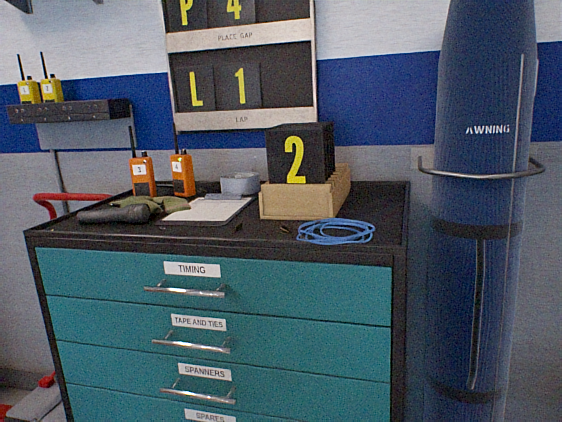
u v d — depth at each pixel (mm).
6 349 1976
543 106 1120
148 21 1353
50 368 1929
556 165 1150
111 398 1013
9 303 1885
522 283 1259
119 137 1483
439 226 1070
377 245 731
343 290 770
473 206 997
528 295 1264
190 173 1189
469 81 937
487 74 917
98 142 1513
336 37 1213
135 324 928
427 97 1191
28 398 1431
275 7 1216
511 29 893
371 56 1201
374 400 815
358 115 1255
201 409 944
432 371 1188
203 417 948
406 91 1201
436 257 1100
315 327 807
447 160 1017
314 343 817
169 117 1424
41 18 1454
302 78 1250
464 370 1113
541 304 1260
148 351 947
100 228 959
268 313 827
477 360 1058
